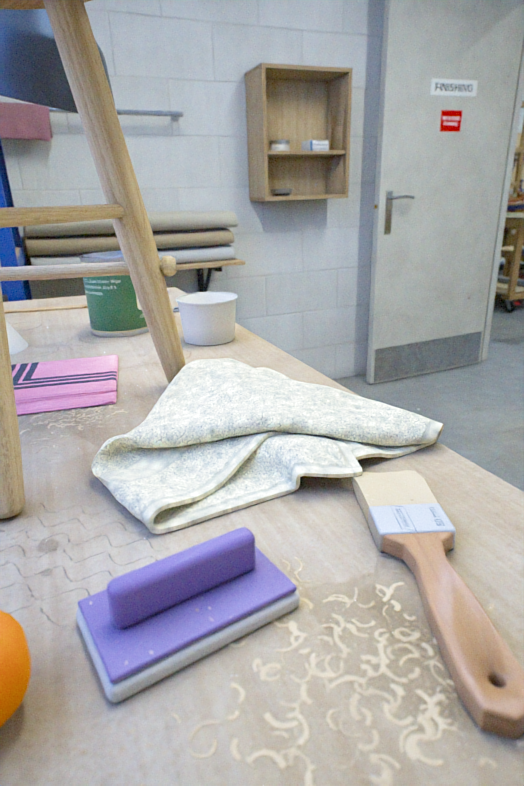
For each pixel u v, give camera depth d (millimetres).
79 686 258
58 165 2327
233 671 263
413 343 3158
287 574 327
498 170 3024
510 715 225
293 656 270
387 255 2887
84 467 466
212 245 2448
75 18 468
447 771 216
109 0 2219
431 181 2859
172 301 1197
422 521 348
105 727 238
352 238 2994
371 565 333
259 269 2835
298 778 216
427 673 259
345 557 341
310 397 508
